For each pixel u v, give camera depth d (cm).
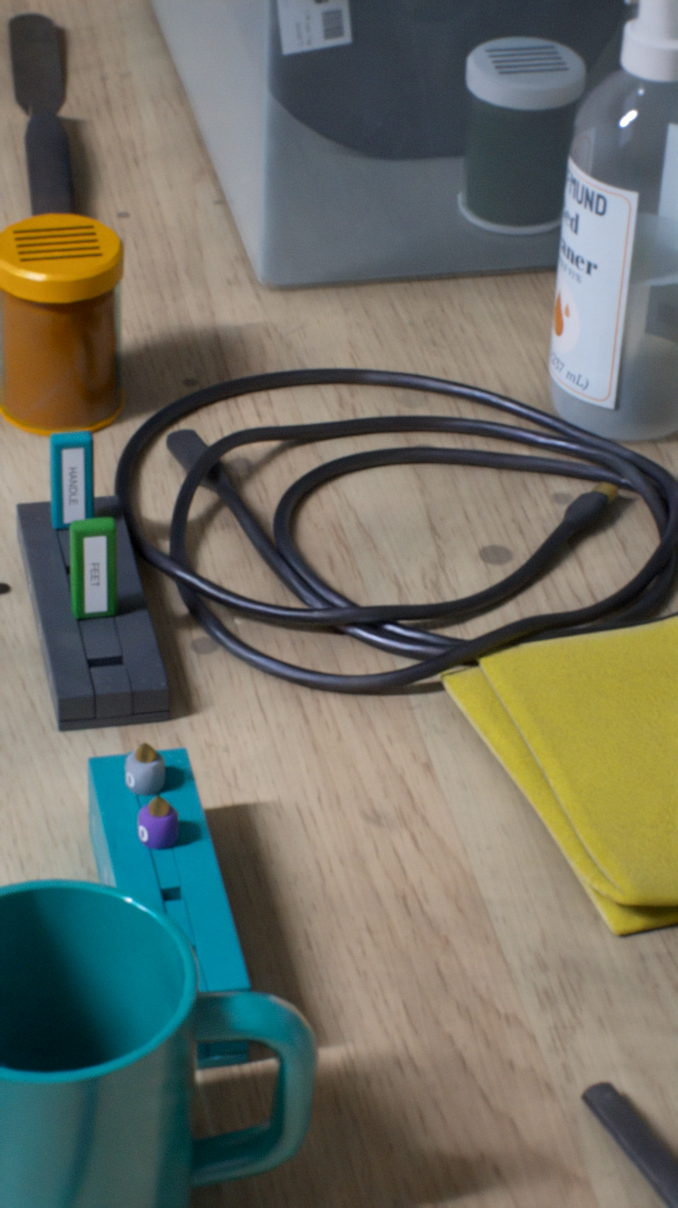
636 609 107.7
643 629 105.8
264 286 128.3
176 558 109.2
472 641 103.7
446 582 109.8
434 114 137.6
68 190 132.3
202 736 101.4
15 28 148.0
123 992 82.0
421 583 109.7
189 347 123.6
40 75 144.5
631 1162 84.6
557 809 97.4
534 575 110.1
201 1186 81.5
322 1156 85.1
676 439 119.0
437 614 106.8
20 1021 82.9
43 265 113.3
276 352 123.6
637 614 107.6
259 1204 83.4
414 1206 83.6
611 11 136.4
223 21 151.7
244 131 141.1
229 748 100.9
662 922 93.9
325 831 97.4
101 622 104.1
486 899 94.8
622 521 113.8
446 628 107.3
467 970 92.0
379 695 103.8
